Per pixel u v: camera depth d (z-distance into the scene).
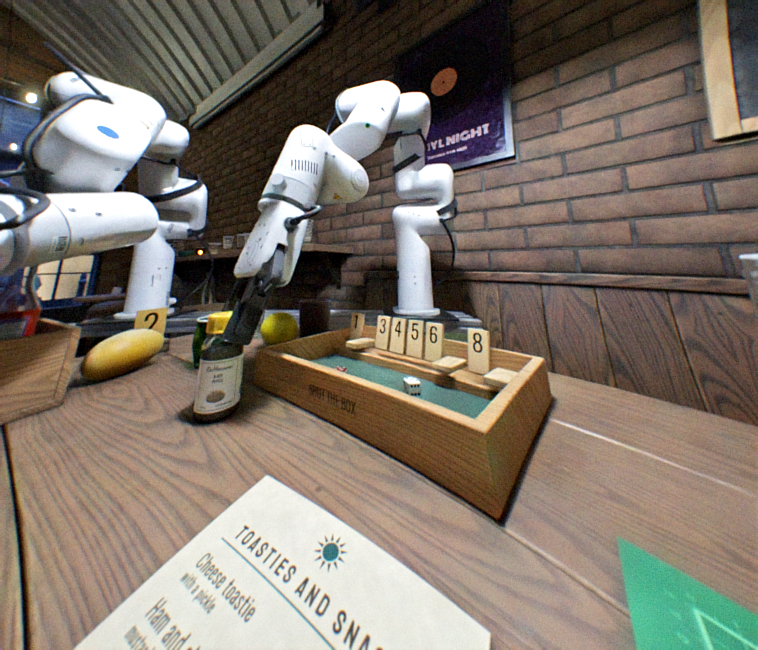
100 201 0.360
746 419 0.650
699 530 0.212
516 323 0.884
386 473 0.226
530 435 0.272
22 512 0.225
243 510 0.198
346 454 0.246
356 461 0.238
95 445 0.285
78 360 0.560
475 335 0.378
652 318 0.732
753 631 0.163
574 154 0.902
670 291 0.726
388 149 1.351
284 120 1.961
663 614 0.161
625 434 0.305
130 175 3.634
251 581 0.160
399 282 0.787
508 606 0.155
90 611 0.161
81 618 0.159
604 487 0.232
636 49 0.862
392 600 0.152
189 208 0.838
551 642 0.146
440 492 0.212
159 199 0.791
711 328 0.687
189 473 0.235
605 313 0.777
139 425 0.310
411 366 0.392
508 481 0.215
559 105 0.944
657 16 0.851
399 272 0.789
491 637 0.144
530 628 0.149
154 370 0.469
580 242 0.866
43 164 0.358
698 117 0.777
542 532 0.191
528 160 0.977
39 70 3.241
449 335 0.919
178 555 0.176
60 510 0.219
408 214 0.788
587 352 0.782
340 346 0.490
